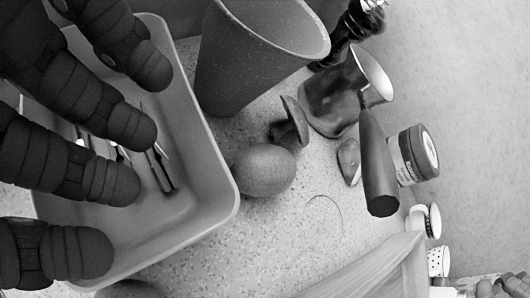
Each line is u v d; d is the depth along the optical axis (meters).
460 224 0.302
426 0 0.191
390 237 0.262
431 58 0.233
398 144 0.249
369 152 0.096
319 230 0.203
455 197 0.294
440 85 0.243
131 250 0.102
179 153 0.145
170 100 0.131
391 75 0.292
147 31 0.074
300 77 0.267
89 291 0.055
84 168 0.058
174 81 0.120
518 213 0.194
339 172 0.247
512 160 0.188
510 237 0.214
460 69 0.208
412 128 0.242
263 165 0.138
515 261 0.205
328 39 0.124
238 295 0.142
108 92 0.070
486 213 0.251
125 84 0.143
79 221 0.094
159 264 0.122
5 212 0.065
